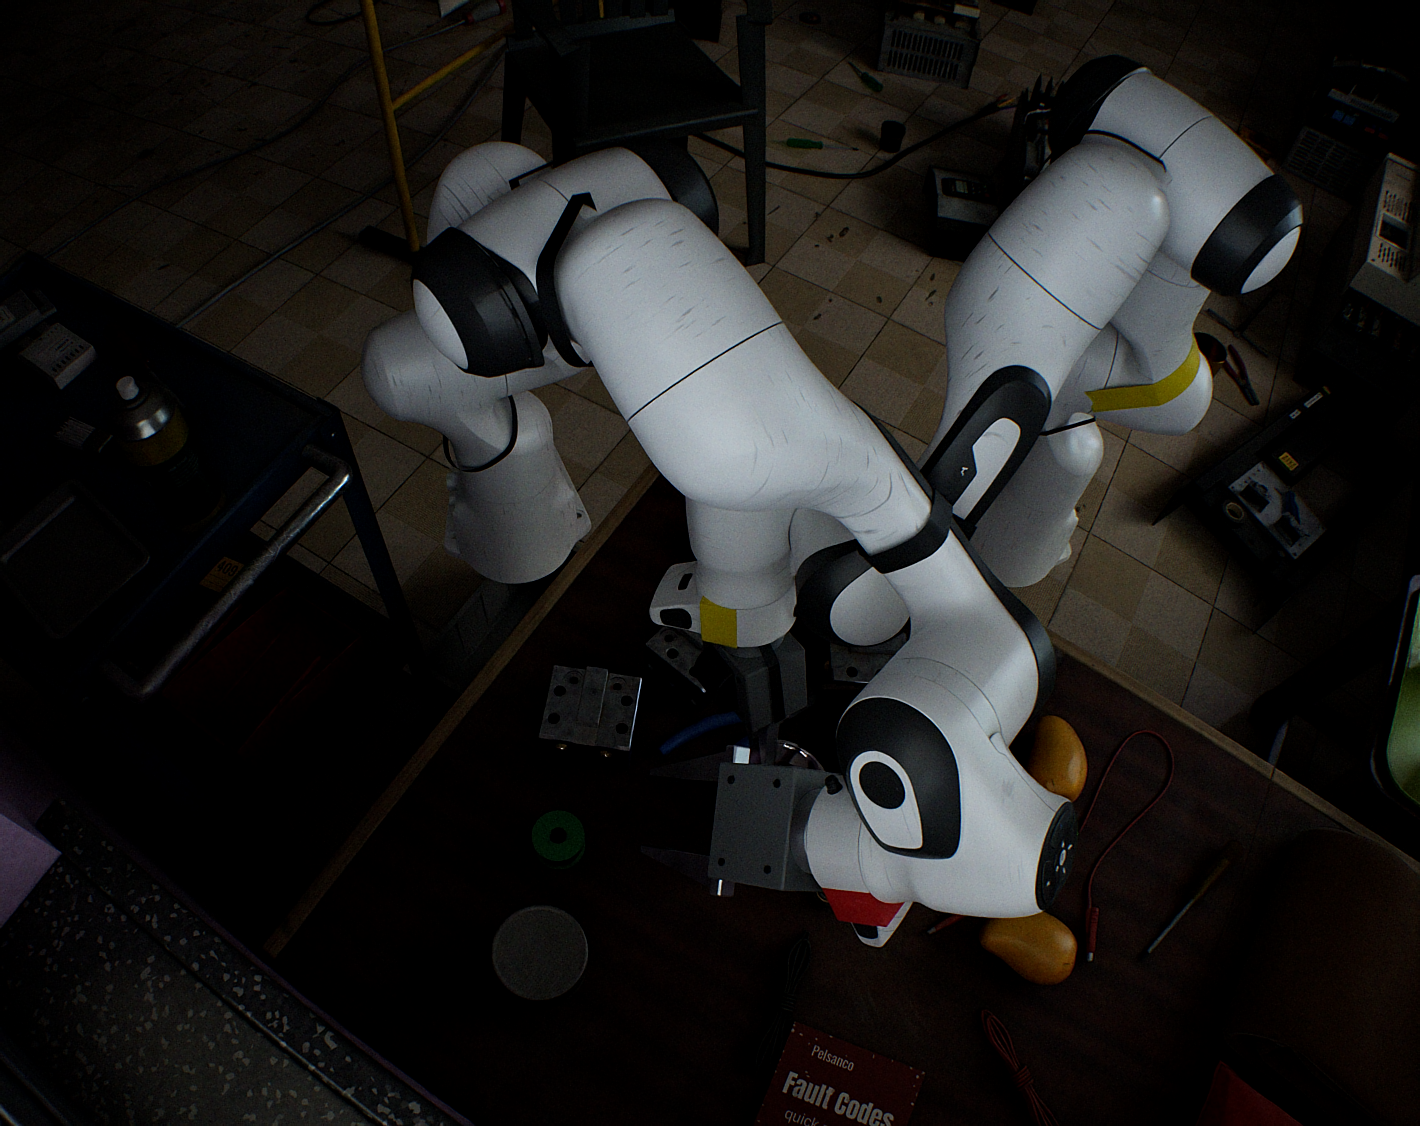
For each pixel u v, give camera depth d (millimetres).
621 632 1176
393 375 884
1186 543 1846
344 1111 473
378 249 2272
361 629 1438
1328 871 933
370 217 2333
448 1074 951
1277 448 1833
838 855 652
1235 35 2946
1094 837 1044
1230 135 564
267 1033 492
